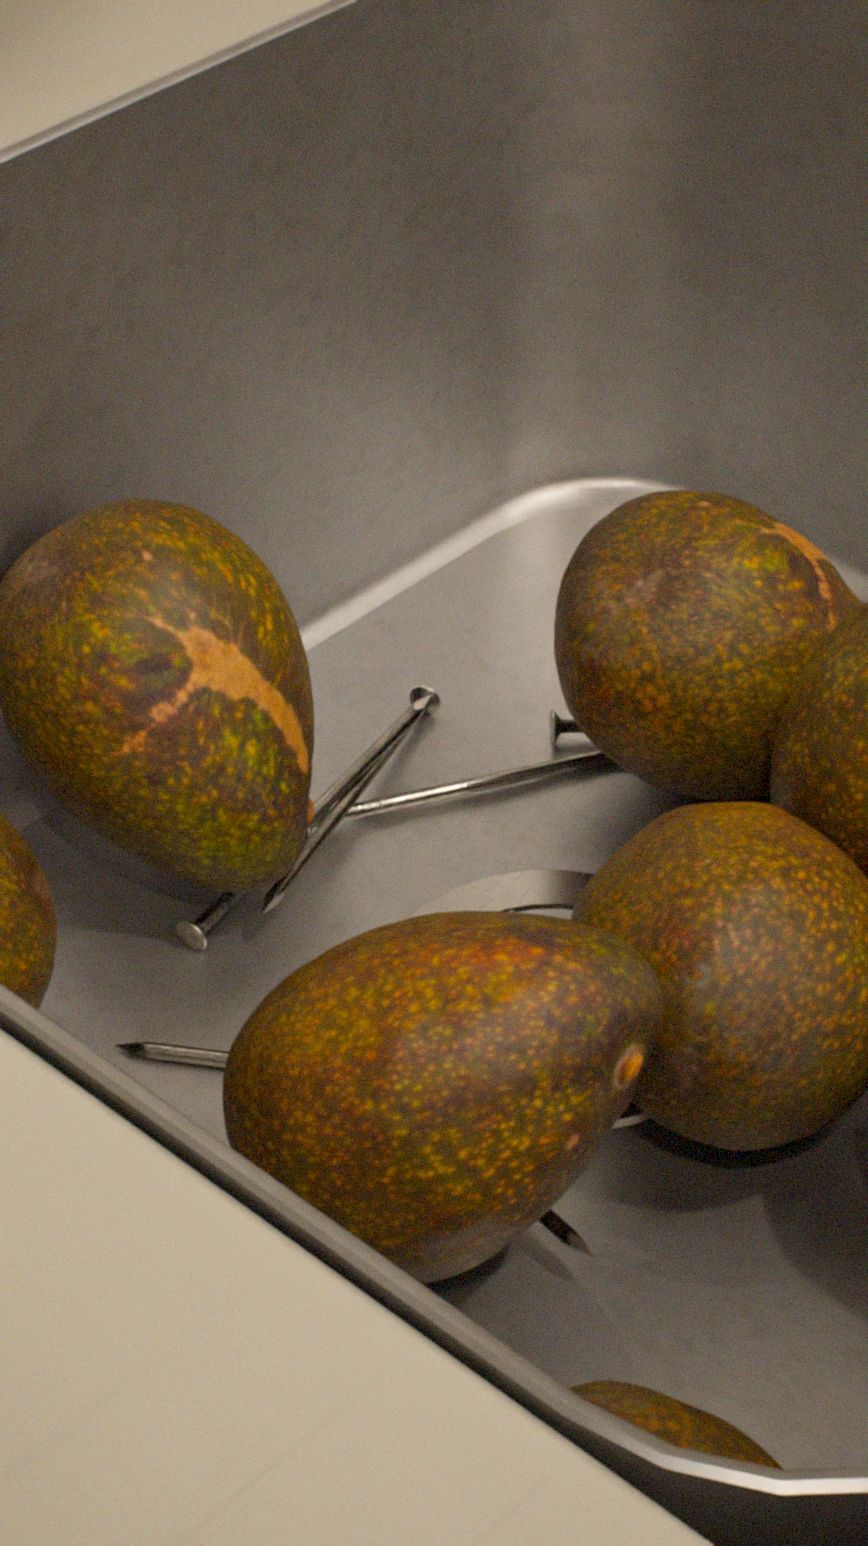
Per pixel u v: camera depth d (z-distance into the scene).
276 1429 0.402
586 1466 0.397
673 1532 0.389
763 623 0.715
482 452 0.852
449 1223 0.601
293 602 0.815
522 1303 0.640
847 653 0.671
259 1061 0.612
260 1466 0.397
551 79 0.803
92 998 0.712
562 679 0.737
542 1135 0.597
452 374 0.828
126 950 0.725
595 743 0.742
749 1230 0.656
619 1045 0.604
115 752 0.692
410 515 0.839
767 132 0.798
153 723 0.690
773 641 0.715
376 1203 0.600
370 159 0.768
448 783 0.766
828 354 0.816
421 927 0.617
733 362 0.841
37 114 0.695
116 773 0.694
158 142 0.710
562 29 0.797
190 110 0.713
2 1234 0.428
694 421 0.859
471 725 0.793
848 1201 0.663
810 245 0.804
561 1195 0.618
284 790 0.707
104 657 0.687
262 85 0.728
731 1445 0.521
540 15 0.792
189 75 0.709
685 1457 0.396
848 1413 0.617
